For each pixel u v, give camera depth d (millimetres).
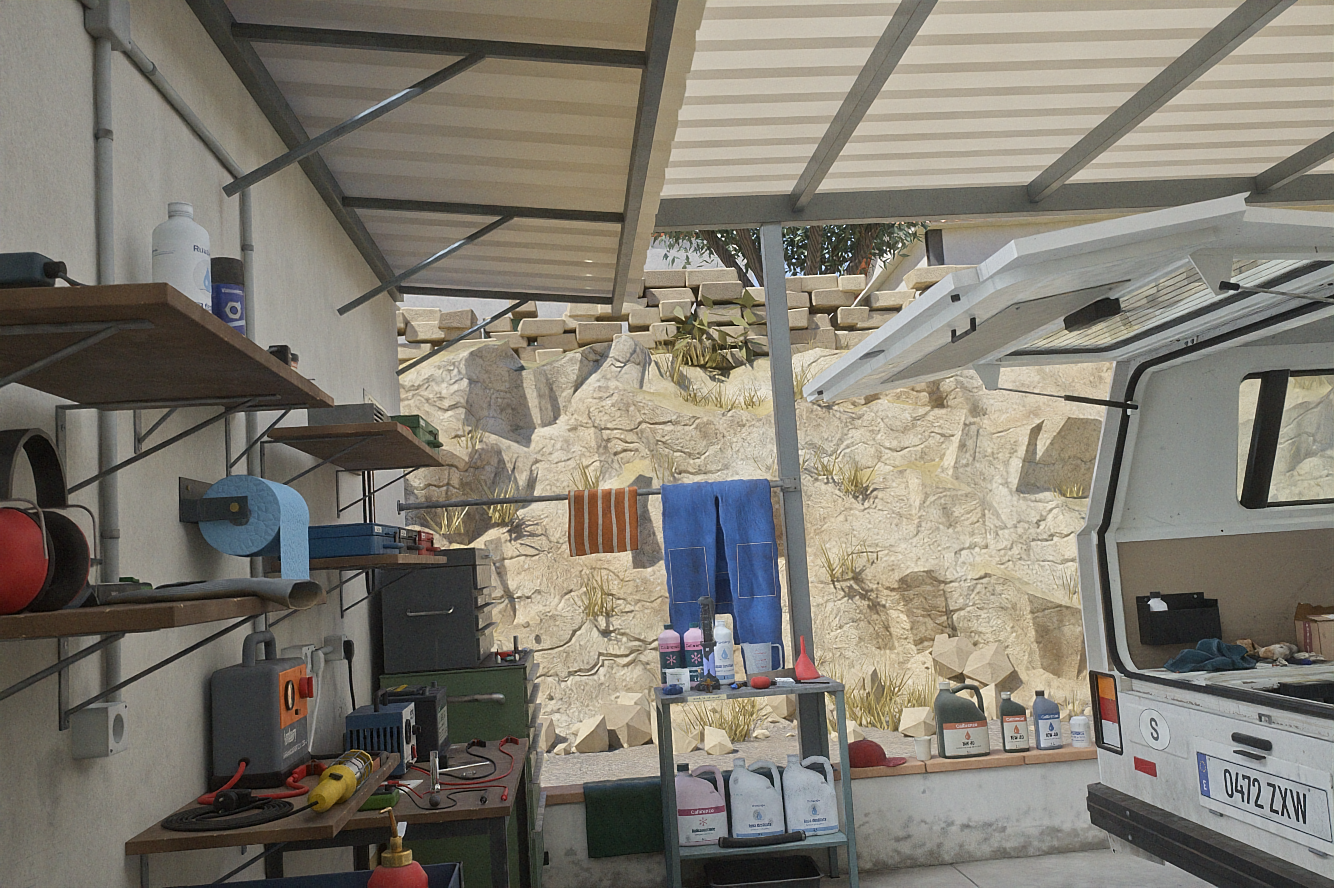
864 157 4474
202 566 2104
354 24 2405
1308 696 3187
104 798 1622
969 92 3894
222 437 2270
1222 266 2191
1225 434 3573
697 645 4443
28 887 1389
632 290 4626
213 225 2290
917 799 4577
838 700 4199
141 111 1923
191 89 2199
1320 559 3609
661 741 4466
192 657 2022
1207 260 2190
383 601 3728
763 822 4250
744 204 4791
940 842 4567
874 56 3454
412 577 3744
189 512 2003
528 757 3717
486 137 3028
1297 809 2560
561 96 2732
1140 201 4939
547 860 4329
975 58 3591
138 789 1746
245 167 2553
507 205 3643
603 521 4538
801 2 3148
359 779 2029
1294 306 2704
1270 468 3613
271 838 1701
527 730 3725
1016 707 4696
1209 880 2837
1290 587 3591
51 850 1454
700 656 4442
